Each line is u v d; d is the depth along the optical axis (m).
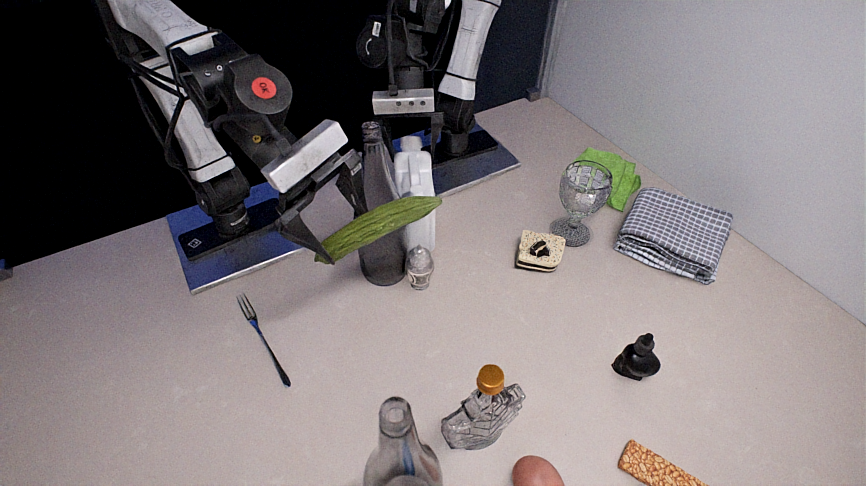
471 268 0.914
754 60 0.832
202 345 0.800
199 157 0.800
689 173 1.026
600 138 1.194
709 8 0.865
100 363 0.777
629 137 1.130
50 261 0.918
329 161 0.559
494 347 0.802
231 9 3.985
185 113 0.767
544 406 0.735
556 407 0.734
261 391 0.748
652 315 0.846
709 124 0.946
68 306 0.850
